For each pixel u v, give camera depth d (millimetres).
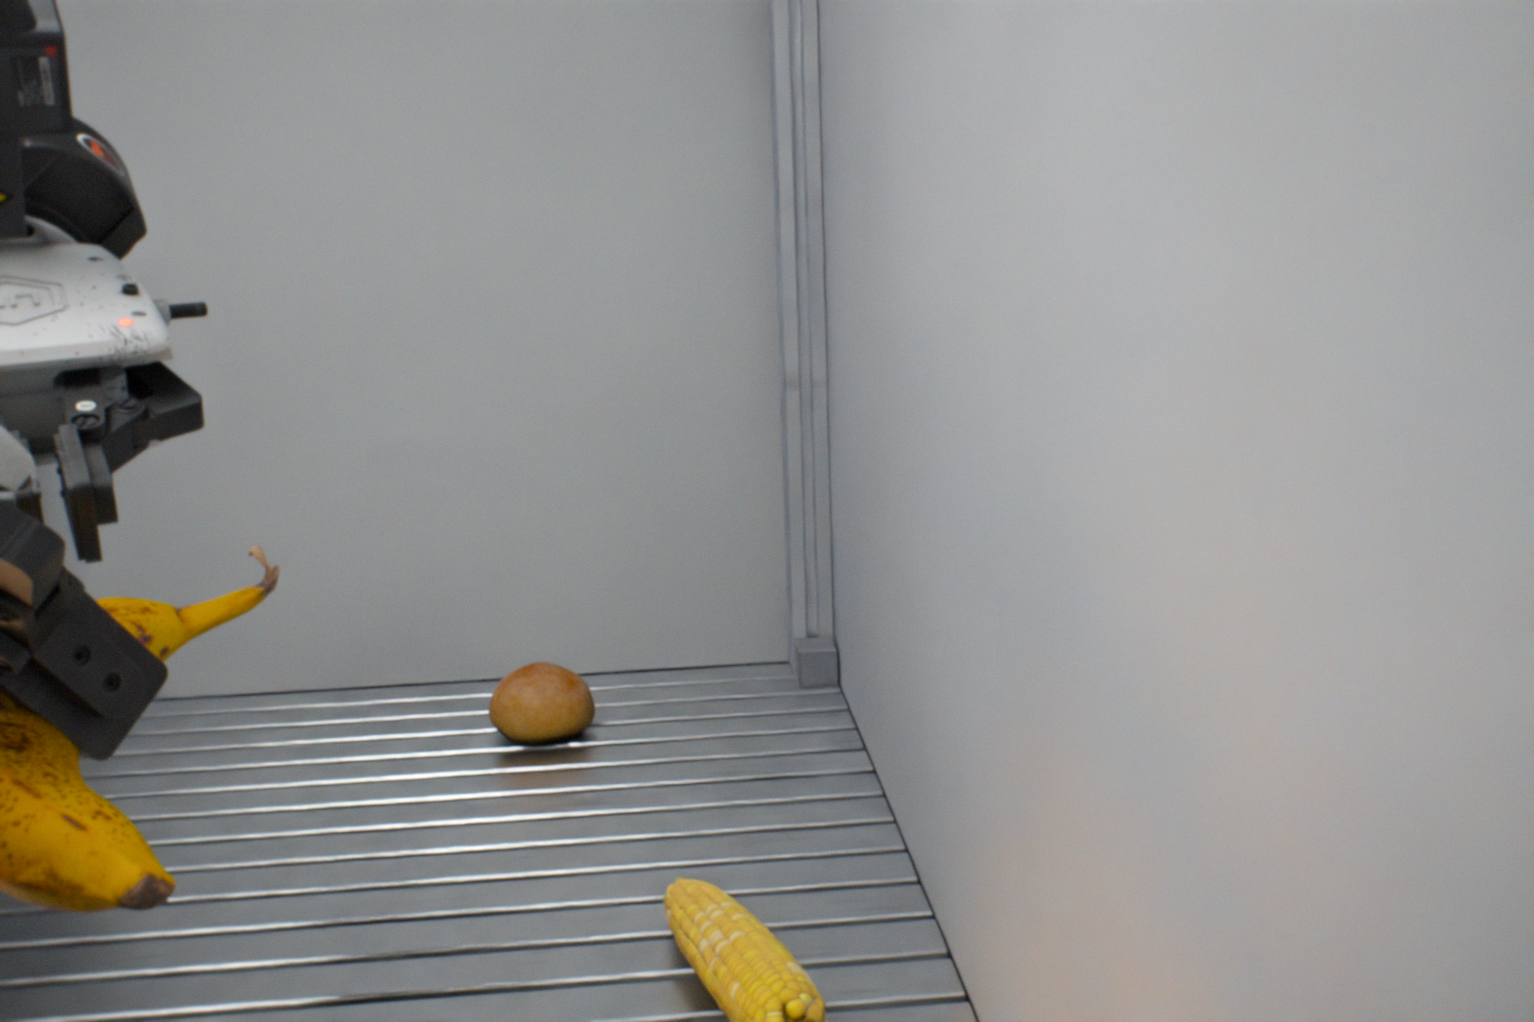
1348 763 329
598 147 1249
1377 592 312
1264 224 359
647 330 1287
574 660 1348
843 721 1205
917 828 922
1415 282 290
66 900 315
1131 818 488
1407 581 299
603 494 1316
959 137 697
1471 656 277
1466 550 277
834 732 1180
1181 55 408
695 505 1326
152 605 436
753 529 1336
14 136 531
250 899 934
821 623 1320
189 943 870
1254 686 380
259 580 1304
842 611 1253
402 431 1287
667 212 1266
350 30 1210
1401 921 309
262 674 1324
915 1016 766
